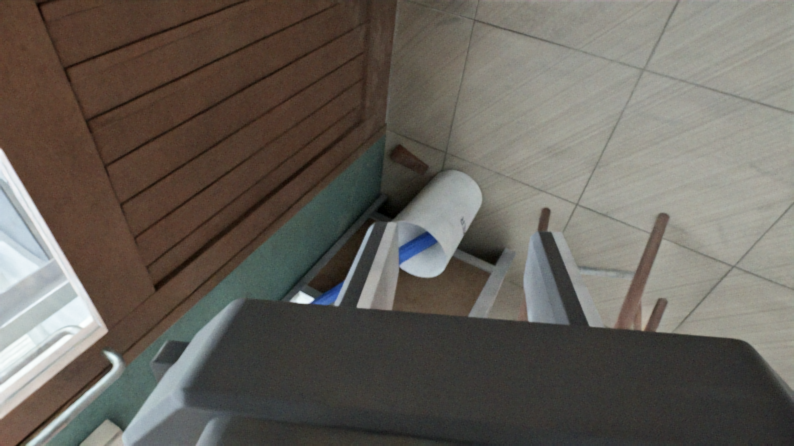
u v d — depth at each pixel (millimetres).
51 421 754
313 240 1345
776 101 933
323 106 1118
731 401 67
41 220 608
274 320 84
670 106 1035
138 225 767
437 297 1360
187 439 75
